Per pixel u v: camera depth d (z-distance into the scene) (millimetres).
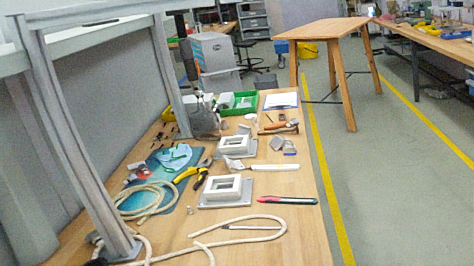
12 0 724
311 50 6038
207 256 650
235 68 2998
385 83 4331
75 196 815
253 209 844
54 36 732
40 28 509
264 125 1439
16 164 617
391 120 3191
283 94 1835
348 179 2240
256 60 6249
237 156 1145
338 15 8961
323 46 7074
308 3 8766
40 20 516
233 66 3056
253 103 1717
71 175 575
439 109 3342
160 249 667
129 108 1316
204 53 2887
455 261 1366
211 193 862
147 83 1563
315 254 659
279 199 880
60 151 561
